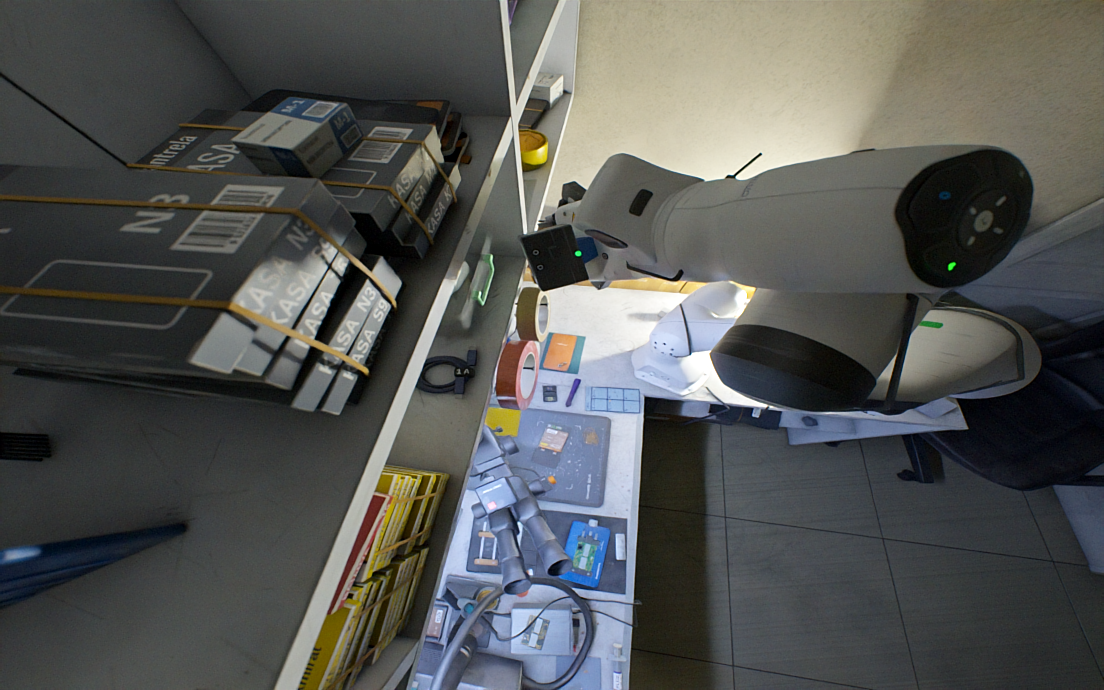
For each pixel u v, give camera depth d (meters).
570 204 0.346
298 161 0.172
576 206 0.333
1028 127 0.706
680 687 1.258
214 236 0.123
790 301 0.235
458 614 0.791
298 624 0.141
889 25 0.585
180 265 0.117
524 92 0.341
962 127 0.722
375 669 0.258
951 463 1.591
